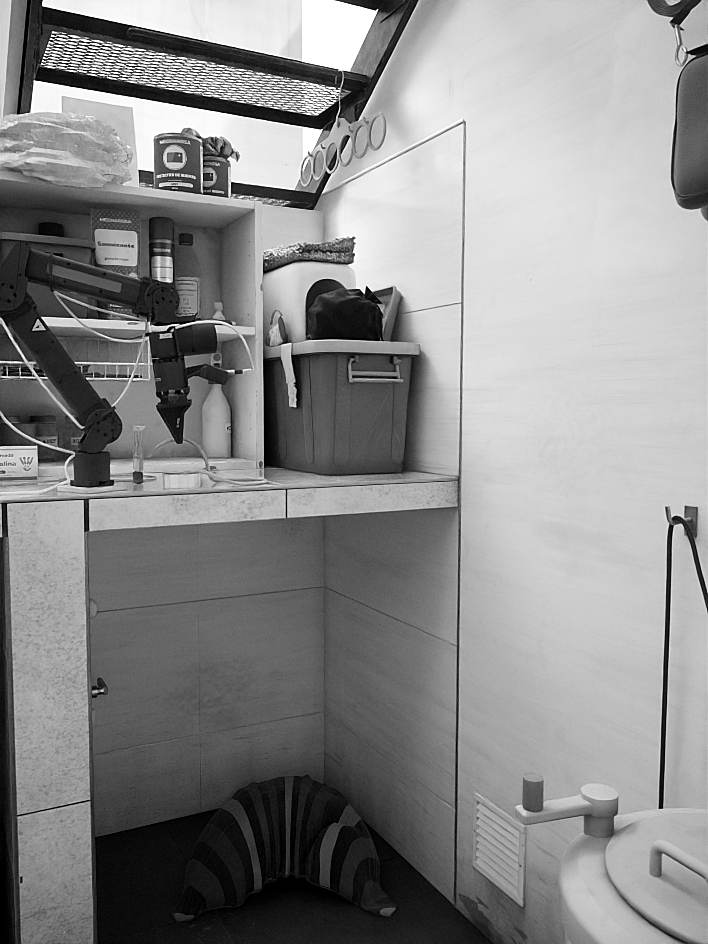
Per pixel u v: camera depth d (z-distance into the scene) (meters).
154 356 1.451
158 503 1.423
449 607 1.762
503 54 1.539
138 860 1.962
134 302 1.418
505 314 1.560
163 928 1.707
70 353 1.946
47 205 1.847
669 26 1.203
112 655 2.051
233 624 2.195
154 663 2.102
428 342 1.799
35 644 1.345
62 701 1.372
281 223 2.179
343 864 1.810
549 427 1.462
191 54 1.730
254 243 1.886
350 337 1.741
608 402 1.335
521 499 1.537
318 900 1.805
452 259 1.708
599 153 1.334
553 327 1.444
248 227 1.916
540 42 1.448
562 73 1.402
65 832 1.389
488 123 1.586
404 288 1.879
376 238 1.985
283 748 2.290
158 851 2.002
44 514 1.338
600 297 1.342
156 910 1.768
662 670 1.255
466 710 1.719
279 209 2.173
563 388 1.427
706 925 0.744
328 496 1.575
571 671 1.434
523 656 1.548
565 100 1.398
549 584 1.476
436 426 1.782
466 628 1.708
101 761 2.057
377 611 2.044
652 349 1.251
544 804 0.919
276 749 2.280
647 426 1.265
